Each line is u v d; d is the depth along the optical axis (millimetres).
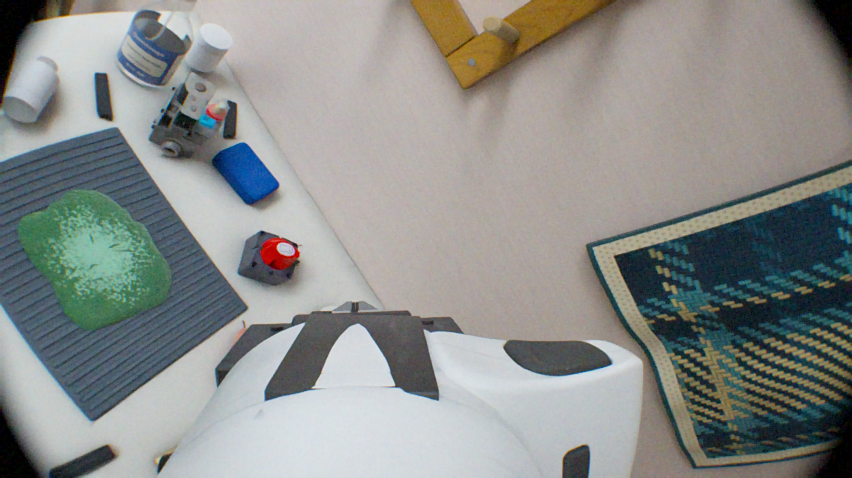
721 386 514
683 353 541
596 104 471
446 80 544
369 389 71
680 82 418
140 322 471
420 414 67
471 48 488
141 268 487
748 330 484
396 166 644
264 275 601
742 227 429
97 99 508
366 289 783
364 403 67
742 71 384
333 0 566
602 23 429
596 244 523
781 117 384
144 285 484
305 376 76
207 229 588
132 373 446
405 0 519
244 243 626
